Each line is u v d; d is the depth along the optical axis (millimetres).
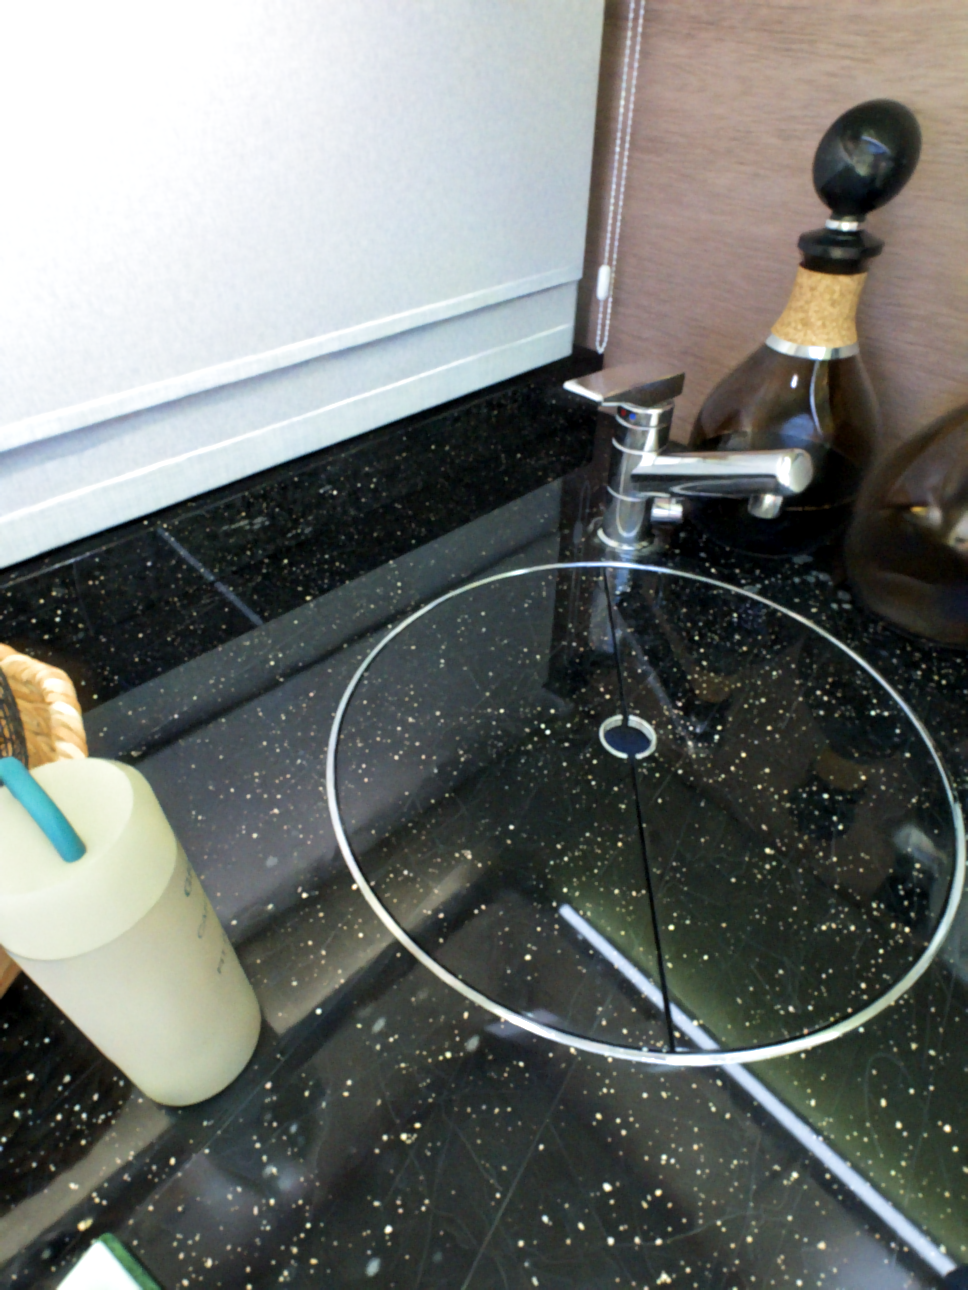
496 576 635
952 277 562
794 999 365
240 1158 317
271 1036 355
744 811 450
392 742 495
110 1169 315
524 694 528
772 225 643
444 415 723
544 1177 311
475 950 386
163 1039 285
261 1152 319
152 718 514
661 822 445
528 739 496
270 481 626
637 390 547
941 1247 292
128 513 565
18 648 546
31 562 538
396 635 582
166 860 251
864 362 638
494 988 371
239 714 516
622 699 530
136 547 570
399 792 464
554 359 808
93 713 518
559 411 840
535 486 753
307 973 377
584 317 842
